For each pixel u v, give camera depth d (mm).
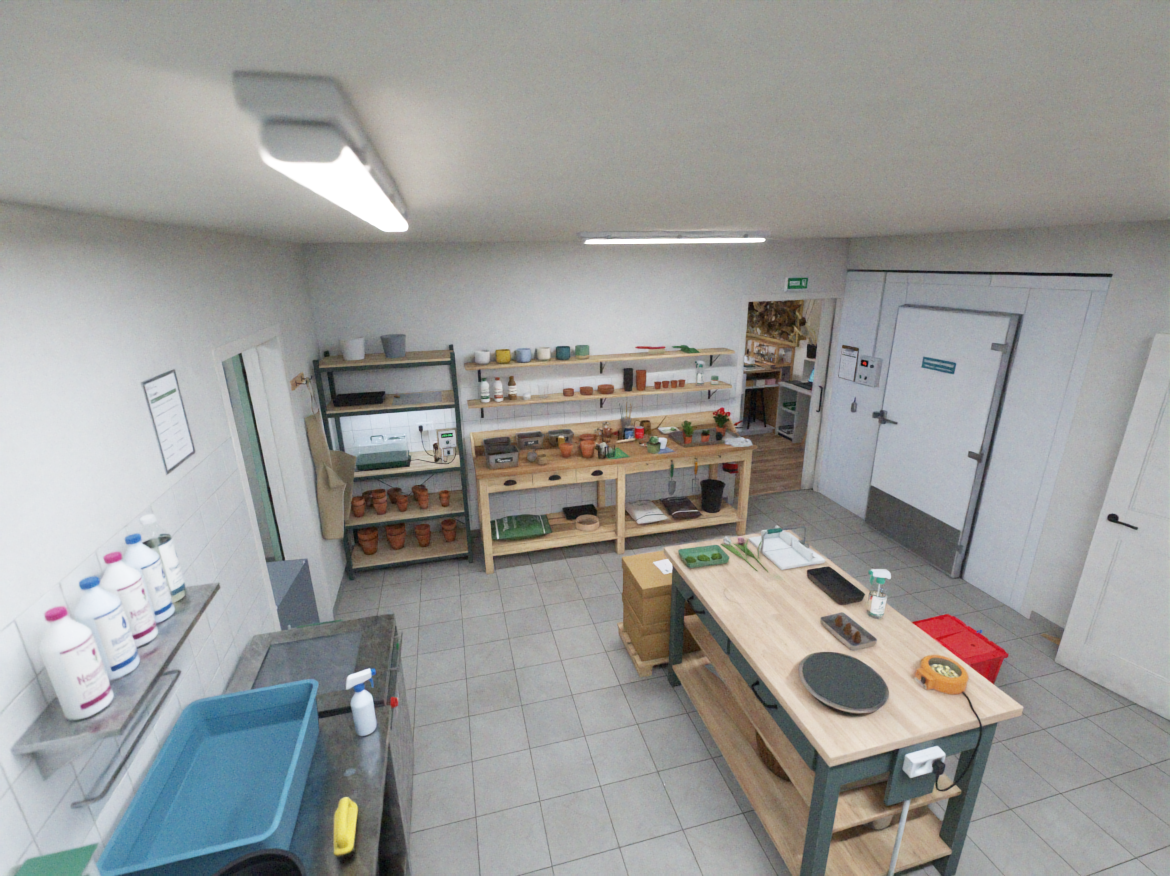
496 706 3120
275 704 1837
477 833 2430
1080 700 3089
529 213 1804
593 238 3051
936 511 4340
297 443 3404
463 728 2977
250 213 1631
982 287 3889
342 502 3864
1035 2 340
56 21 342
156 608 1502
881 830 2249
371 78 458
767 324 8181
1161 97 558
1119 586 3043
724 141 734
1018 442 3741
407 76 455
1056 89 524
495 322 4505
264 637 2351
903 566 4444
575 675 3342
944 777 2153
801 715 1912
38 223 1351
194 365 2115
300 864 1208
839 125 655
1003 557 3920
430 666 3438
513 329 4559
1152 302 2966
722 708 2871
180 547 1878
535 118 597
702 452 4555
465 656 3519
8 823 1106
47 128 603
